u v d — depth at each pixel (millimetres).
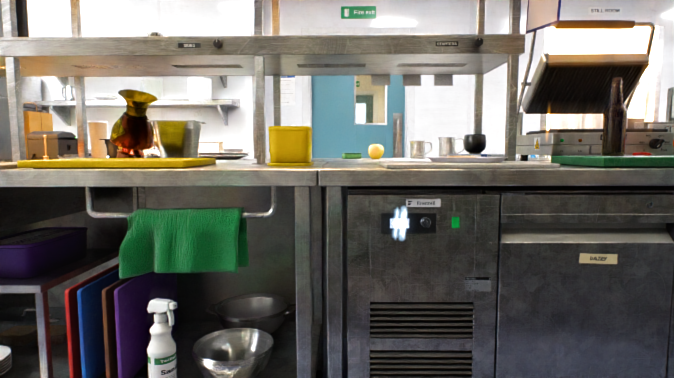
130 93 1617
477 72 1886
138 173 1161
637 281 1193
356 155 2387
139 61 1631
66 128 4070
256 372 1347
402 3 4264
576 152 1492
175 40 1509
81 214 1887
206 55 1520
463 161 1273
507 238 1197
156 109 4043
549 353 1215
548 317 1205
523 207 1178
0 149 2081
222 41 1507
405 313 1208
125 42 1512
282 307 1772
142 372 1456
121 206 1882
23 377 1426
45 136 1783
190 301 1917
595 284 1195
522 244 1187
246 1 3942
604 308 1201
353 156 2384
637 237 1194
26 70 1809
